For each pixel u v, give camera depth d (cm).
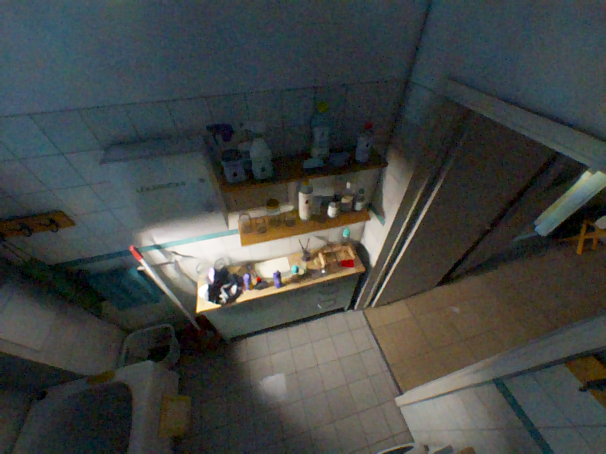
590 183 248.4
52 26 65.0
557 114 57.2
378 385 189.7
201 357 204.5
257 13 74.8
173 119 90.2
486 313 231.0
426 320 226.5
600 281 255.1
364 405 180.6
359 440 166.5
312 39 83.8
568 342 63.0
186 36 74.2
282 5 75.0
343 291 194.3
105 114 83.0
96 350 158.7
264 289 156.4
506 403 86.8
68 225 108.4
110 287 137.6
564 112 55.9
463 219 154.5
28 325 118.0
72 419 148.2
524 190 202.6
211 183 98.3
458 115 92.0
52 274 121.3
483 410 98.3
